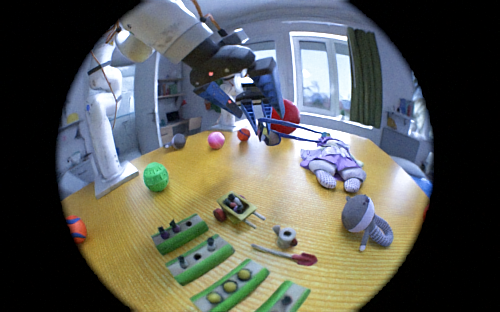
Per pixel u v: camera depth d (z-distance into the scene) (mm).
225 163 450
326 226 194
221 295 89
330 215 217
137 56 120
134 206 231
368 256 102
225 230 209
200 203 272
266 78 172
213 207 263
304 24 994
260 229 211
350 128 1362
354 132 1346
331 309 53
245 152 536
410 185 206
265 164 438
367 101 968
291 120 660
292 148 573
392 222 133
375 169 359
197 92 242
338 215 211
